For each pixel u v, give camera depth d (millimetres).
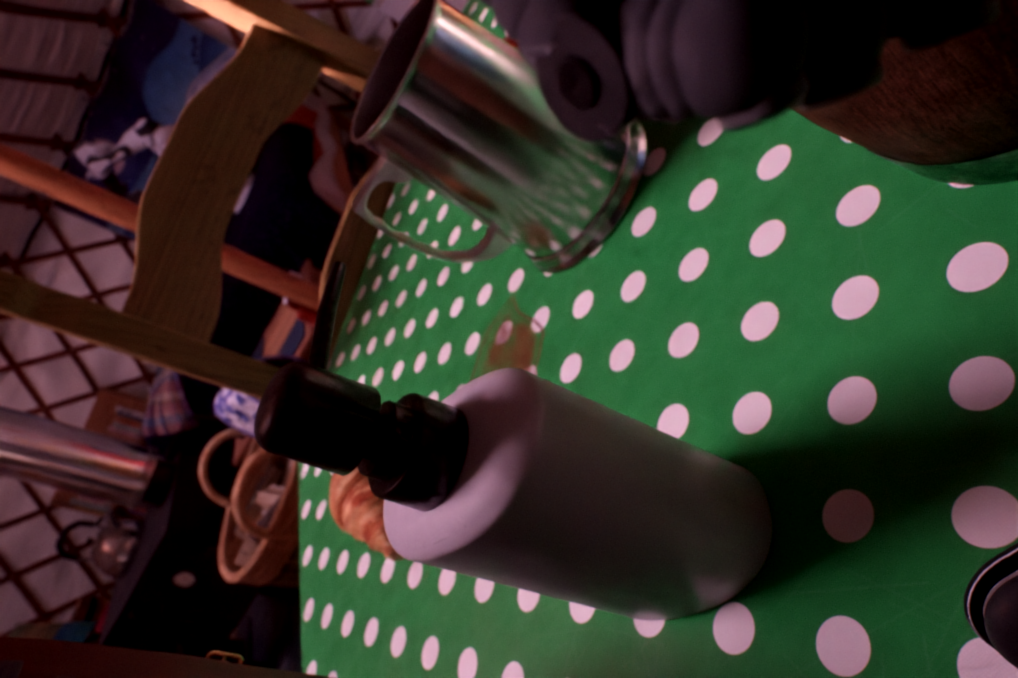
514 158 360
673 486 214
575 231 391
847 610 208
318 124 3792
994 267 212
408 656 397
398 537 220
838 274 257
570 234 392
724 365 285
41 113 4023
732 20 54
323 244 2825
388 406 205
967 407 203
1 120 3811
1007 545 182
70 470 2062
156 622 2191
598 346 360
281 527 1497
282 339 2337
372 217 396
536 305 429
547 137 362
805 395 249
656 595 234
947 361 212
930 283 226
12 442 1986
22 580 4405
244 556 1665
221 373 712
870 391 229
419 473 195
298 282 1950
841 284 254
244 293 2855
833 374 243
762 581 235
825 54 62
